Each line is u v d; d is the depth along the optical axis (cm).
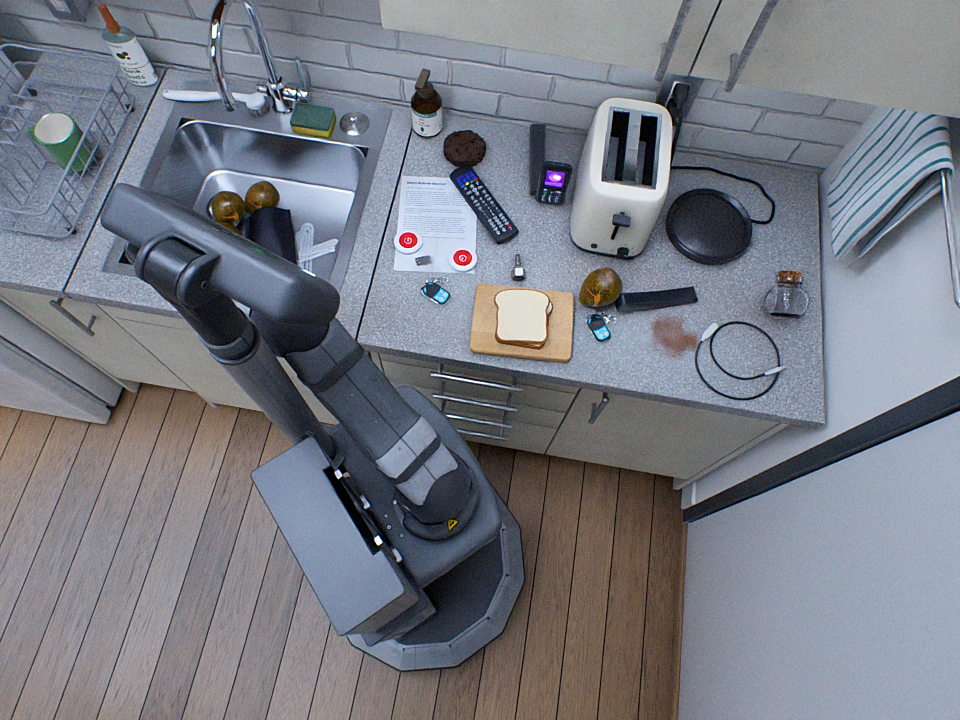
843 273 135.2
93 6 144.8
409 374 155.2
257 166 161.2
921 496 101.4
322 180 161.7
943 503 96.4
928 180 105.7
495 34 91.6
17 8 149.2
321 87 155.6
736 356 132.4
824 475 130.9
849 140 142.6
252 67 153.5
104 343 174.5
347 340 83.0
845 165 126.7
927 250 108.8
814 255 142.0
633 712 188.8
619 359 131.4
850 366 126.4
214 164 162.4
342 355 83.0
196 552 201.4
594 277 129.3
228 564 200.4
